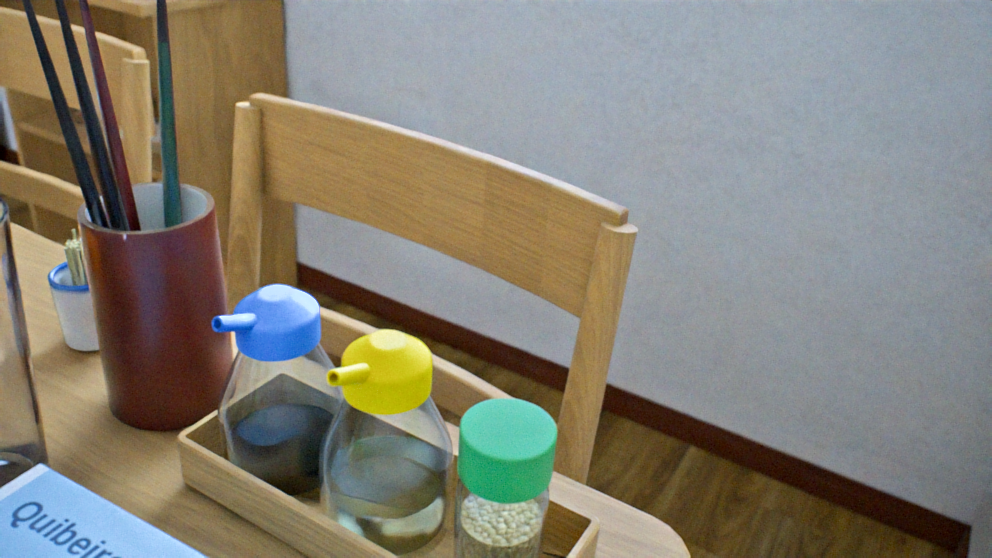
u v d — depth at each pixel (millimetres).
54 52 931
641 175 1408
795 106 1232
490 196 636
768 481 1476
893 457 1354
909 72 1136
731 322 1420
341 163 716
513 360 1709
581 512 377
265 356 373
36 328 531
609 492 1426
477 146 1567
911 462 1340
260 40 1658
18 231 647
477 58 1495
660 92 1336
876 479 1384
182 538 387
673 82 1318
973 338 1219
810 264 1309
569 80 1414
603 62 1369
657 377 1543
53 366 497
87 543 321
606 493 1423
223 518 399
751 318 1397
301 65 1729
